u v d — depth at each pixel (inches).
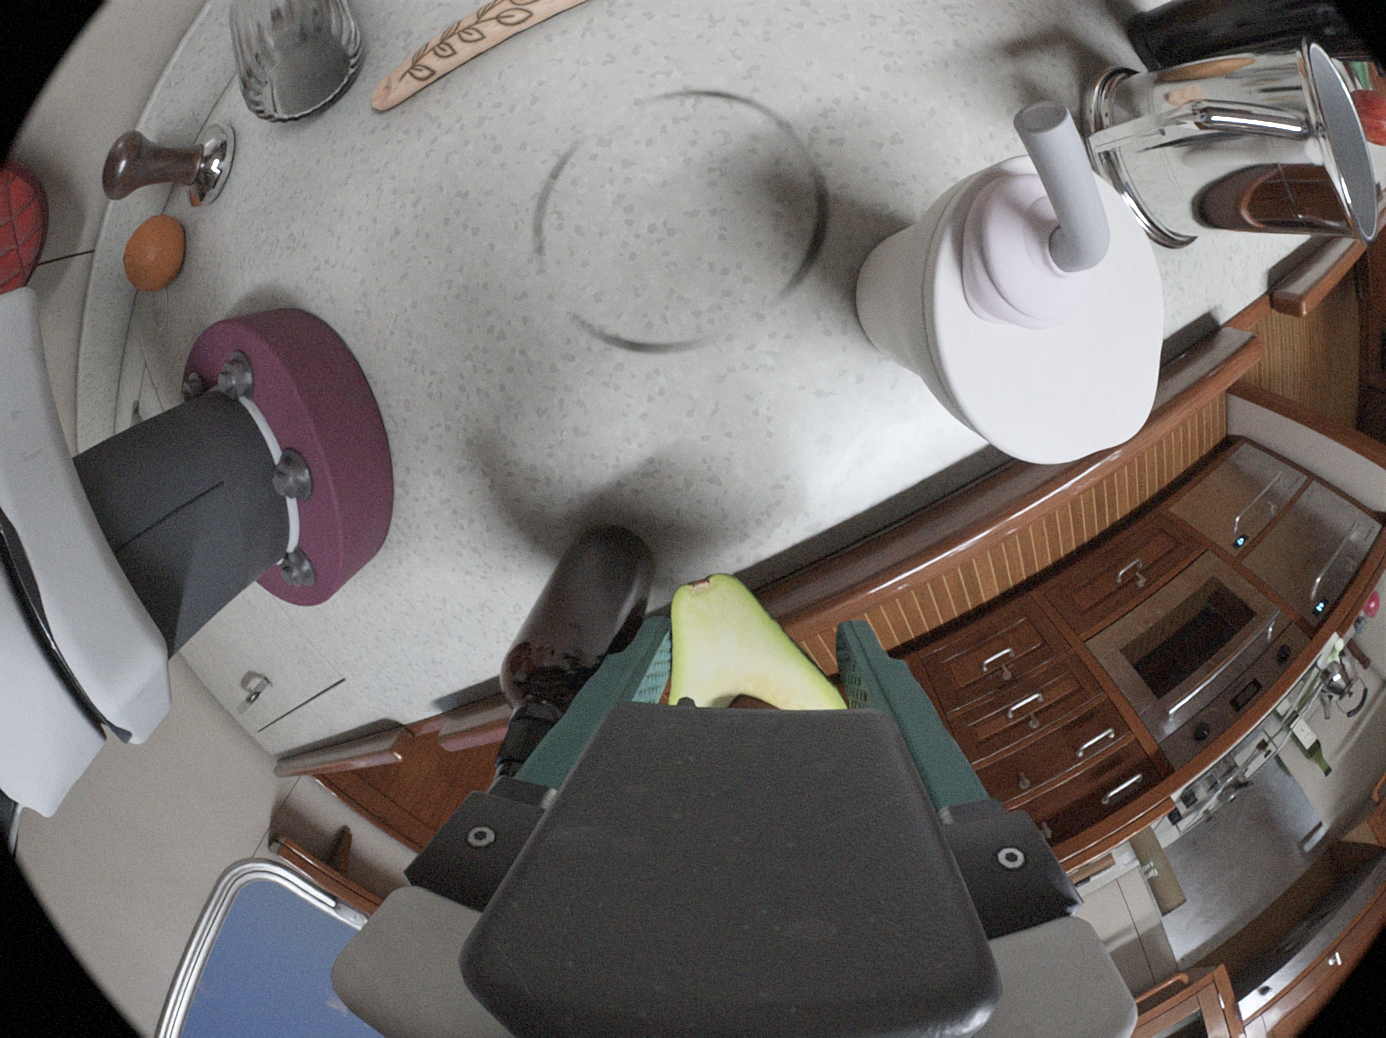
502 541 8.33
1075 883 25.68
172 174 2.78
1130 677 30.42
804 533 8.07
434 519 8.18
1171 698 25.38
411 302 6.30
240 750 15.24
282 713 13.50
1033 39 3.73
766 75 4.76
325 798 19.43
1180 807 21.36
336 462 5.95
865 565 7.33
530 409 7.18
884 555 7.25
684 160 5.44
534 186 5.56
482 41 3.94
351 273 5.96
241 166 4.34
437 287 6.22
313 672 11.26
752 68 4.71
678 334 6.63
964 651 47.39
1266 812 15.00
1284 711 16.74
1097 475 5.97
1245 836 15.49
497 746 37.48
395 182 5.29
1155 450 42.22
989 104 4.59
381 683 10.90
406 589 9.06
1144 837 18.56
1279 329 30.63
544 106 4.94
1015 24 3.64
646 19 4.26
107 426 6.44
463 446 7.48
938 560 6.72
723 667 5.48
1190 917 13.85
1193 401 5.22
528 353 6.76
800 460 7.47
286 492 5.52
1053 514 46.78
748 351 6.72
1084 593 42.04
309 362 5.53
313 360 5.63
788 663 5.33
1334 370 29.42
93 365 4.27
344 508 6.25
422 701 11.04
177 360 6.26
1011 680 40.16
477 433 7.37
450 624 9.44
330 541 6.34
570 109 5.00
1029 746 32.83
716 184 5.61
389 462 7.48
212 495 4.06
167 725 10.63
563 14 4.11
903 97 4.76
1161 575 35.47
